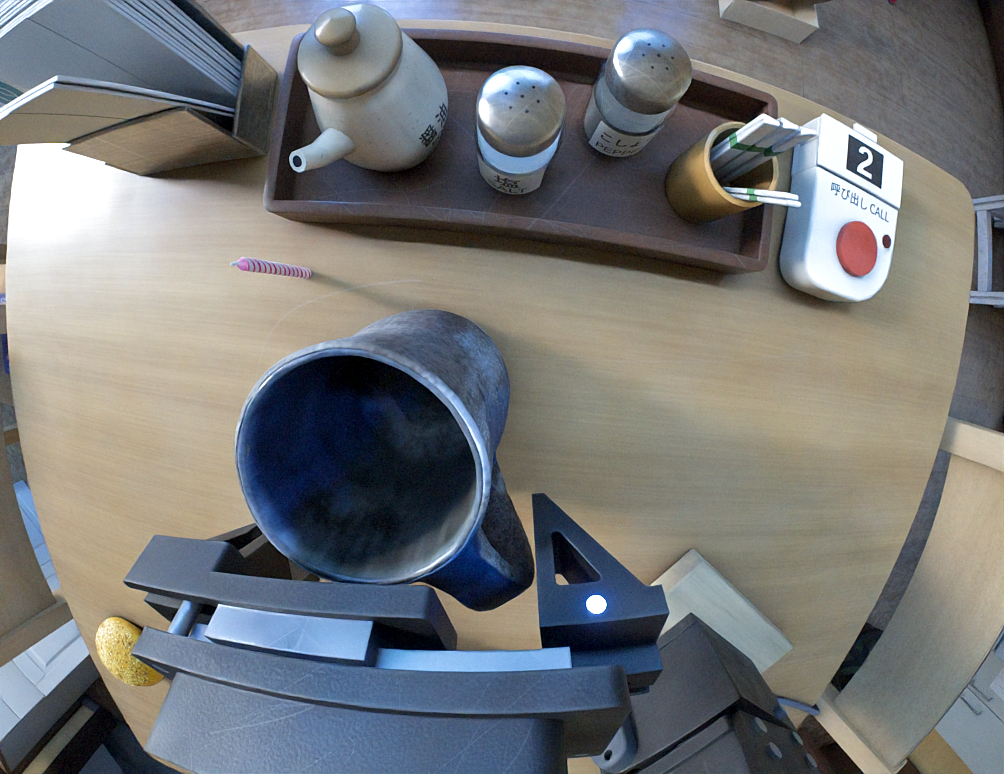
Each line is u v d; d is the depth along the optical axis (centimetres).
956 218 17.9
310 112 17.1
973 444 22.5
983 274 74.1
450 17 76.7
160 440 21.2
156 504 22.1
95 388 20.5
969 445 22.9
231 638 6.4
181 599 7.3
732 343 19.9
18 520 26.5
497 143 12.4
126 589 23.8
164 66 11.2
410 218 16.4
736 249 18.3
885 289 19.1
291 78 15.0
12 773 59.8
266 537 10.0
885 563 23.1
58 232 18.4
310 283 19.4
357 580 9.7
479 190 18.0
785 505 21.8
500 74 11.4
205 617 7.8
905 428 20.9
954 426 24.6
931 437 21.0
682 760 14.5
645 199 18.0
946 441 25.2
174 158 16.5
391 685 5.5
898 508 22.1
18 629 23.1
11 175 79.8
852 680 30.2
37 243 18.5
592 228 16.4
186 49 11.1
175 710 5.1
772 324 19.7
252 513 9.3
